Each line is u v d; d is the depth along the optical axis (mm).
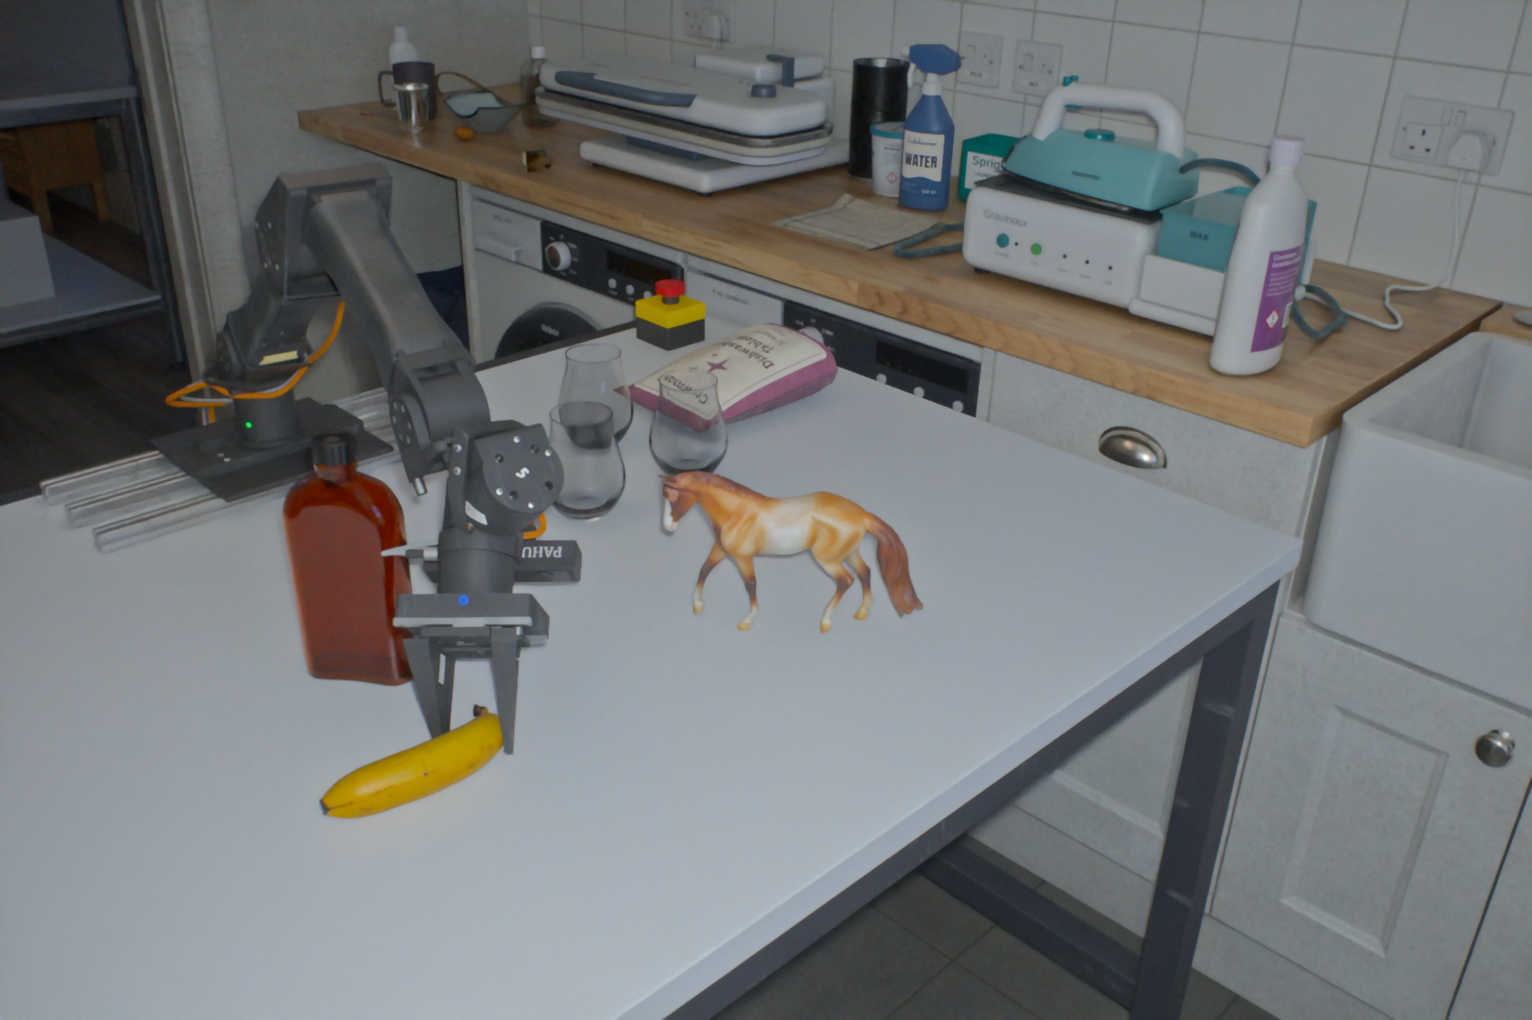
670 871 917
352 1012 802
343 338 3102
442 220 3168
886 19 2464
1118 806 1923
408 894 891
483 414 1025
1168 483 1692
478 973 832
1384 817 1638
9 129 5300
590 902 889
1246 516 1630
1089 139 1791
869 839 951
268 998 810
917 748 1046
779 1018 1875
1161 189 1717
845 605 1234
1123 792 1913
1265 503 1607
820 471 1487
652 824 959
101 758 1008
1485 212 1866
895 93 2345
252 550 1296
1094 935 1727
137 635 1158
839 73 2579
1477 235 1882
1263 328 1568
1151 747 1853
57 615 1183
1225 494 1641
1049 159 1832
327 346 1325
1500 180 1840
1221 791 1493
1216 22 2044
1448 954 1626
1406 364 1668
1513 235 1851
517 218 2491
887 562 1156
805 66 2451
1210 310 1687
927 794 997
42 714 1055
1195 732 1476
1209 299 1683
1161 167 1707
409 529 1342
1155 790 1872
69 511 1320
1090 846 1978
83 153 5169
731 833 953
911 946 2002
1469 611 1476
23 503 1369
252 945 847
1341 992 1811
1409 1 1849
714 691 1107
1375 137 1936
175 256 2849
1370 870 1674
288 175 1078
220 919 866
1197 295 1693
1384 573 1531
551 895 893
